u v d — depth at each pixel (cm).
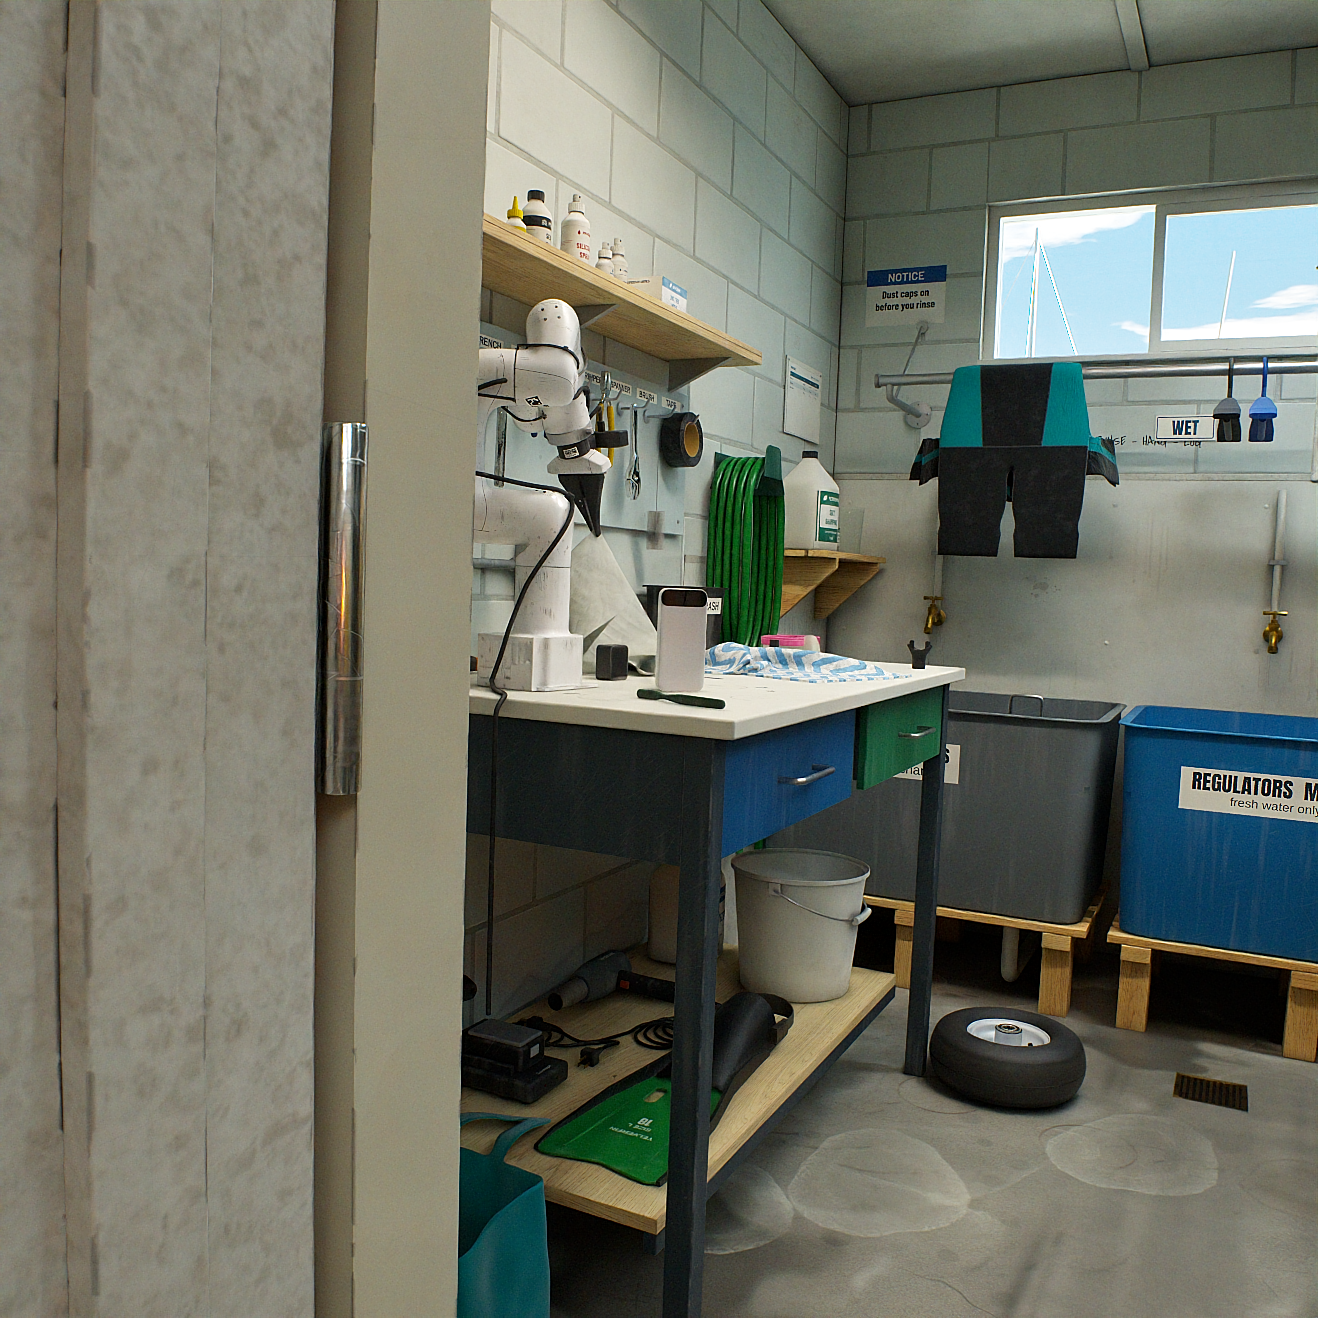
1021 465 315.5
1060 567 346.5
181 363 25.2
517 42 207.2
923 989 252.0
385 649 33.2
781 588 308.2
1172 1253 185.9
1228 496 324.8
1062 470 310.3
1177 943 277.8
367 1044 33.7
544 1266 151.0
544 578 166.4
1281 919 267.4
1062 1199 202.6
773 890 230.3
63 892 24.3
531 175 214.5
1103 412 339.0
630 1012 226.2
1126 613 338.7
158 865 25.5
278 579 29.5
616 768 147.3
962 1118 233.8
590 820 149.4
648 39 250.1
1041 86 341.7
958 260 355.6
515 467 213.5
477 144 34.6
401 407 33.0
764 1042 206.7
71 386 23.4
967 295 355.0
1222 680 327.9
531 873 231.0
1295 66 311.3
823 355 361.4
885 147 363.9
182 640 25.7
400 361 32.8
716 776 141.9
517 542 168.3
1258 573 322.3
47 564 23.7
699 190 276.9
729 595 288.4
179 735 25.8
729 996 237.1
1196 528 329.0
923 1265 181.3
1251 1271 180.8
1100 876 327.8
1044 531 312.8
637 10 244.6
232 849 28.7
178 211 24.8
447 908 36.0
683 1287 146.1
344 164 32.1
